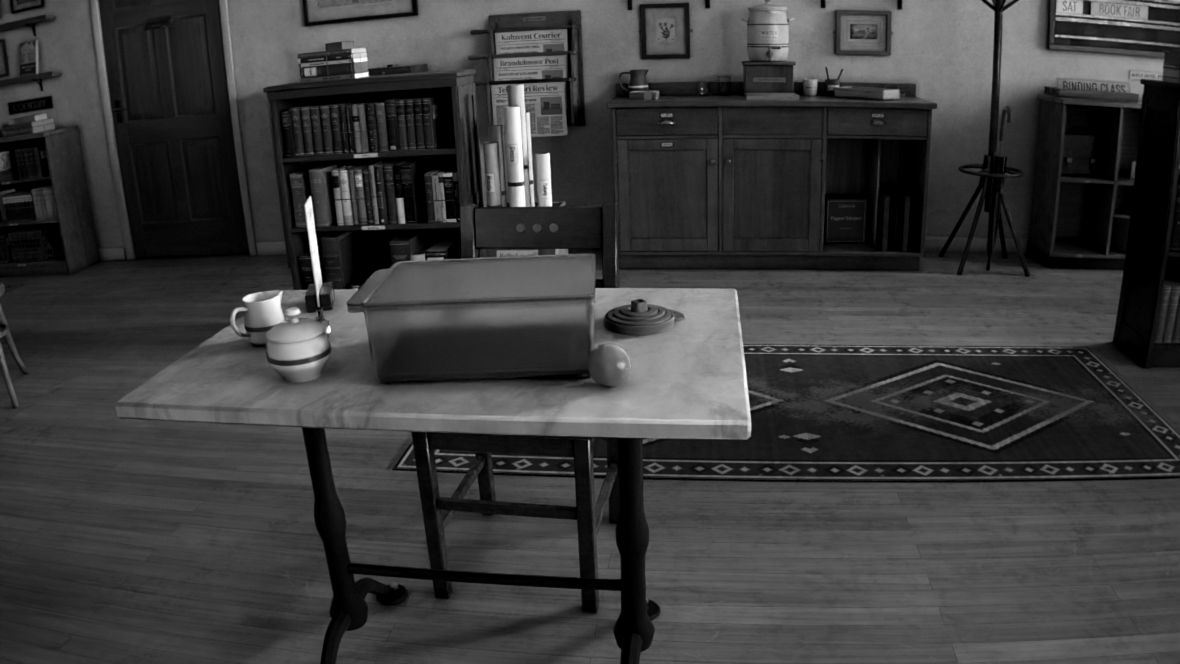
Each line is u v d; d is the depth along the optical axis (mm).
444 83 3199
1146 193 2905
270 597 1910
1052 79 4258
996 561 1911
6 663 1631
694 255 4443
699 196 4301
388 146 3351
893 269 4323
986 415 2652
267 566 2032
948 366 3059
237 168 5075
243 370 1325
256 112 4931
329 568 1618
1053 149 4130
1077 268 4269
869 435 2572
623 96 4568
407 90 3492
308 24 4685
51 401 3078
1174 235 2773
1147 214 2897
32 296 4639
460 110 3249
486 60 4658
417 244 3579
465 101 3335
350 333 1476
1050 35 4154
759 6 4149
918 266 4298
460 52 4660
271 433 2764
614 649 1722
